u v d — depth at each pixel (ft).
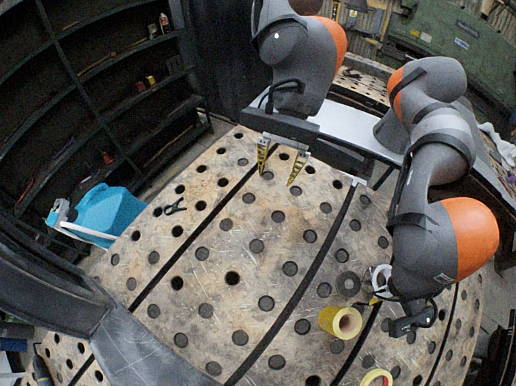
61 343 1.022
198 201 2.119
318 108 0.946
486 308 2.225
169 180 5.657
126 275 1.620
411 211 0.640
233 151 2.535
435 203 0.613
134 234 1.937
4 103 1.202
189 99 5.466
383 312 1.308
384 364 1.007
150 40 3.053
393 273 0.835
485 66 3.483
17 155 1.930
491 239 0.323
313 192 2.111
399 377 0.877
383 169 5.577
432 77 0.735
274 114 0.843
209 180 2.272
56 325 0.827
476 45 3.175
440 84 0.713
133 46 3.039
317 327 1.328
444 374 0.691
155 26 3.113
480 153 2.535
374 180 5.328
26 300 0.607
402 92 0.933
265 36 0.716
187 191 2.195
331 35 0.656
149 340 1.205
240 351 1.248
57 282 0.878
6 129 1.469
